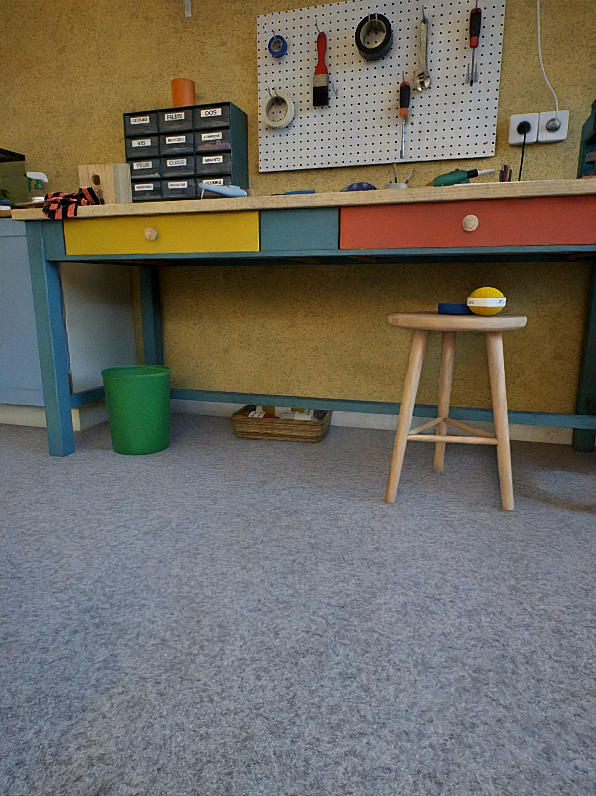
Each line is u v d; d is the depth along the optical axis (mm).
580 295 1680
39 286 1534
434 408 1536
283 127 1814
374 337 1906
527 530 1151
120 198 1568
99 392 1808
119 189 1560
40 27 2053
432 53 1646
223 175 1824
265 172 1904
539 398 1780
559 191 1072
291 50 1770
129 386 1594
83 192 1502
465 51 1618
